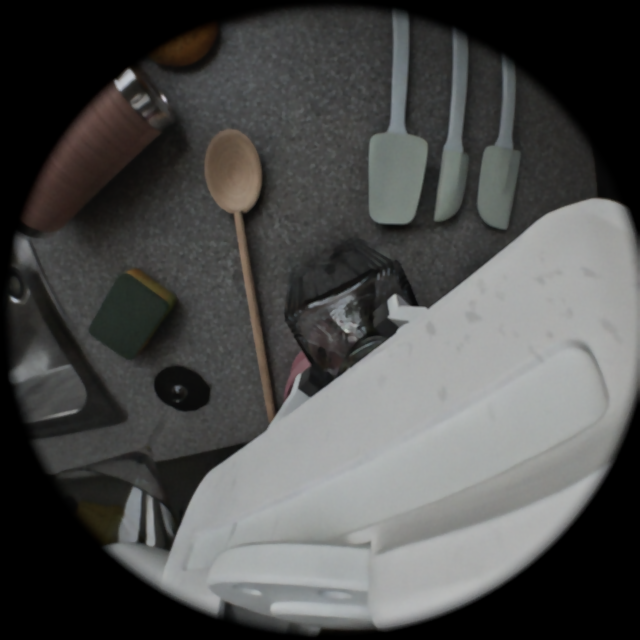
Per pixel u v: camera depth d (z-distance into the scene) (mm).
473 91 259
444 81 254
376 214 288
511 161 282
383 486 55
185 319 331
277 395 385
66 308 310
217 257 306
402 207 288
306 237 306
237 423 399
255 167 263
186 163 266
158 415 383
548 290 50
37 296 298
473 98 262
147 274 306
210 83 239
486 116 270
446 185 283
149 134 215
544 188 304
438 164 287
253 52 231
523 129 276
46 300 300
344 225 305
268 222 297
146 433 394
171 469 1650
